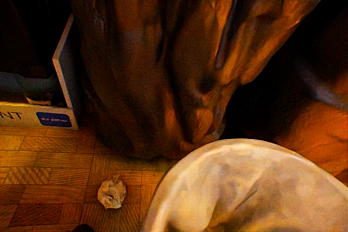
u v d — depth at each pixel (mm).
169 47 253
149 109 334
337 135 375
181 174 221
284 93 382
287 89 374
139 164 511
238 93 553
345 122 351
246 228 341
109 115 382
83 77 418
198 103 310
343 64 297
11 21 324
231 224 397
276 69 418
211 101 329
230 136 617
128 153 453
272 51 268
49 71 411
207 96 312
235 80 308
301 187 269
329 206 255
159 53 269
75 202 438
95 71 326
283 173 278
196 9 194
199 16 200
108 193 421
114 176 448
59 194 441
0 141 481
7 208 412
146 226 188
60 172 466
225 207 342
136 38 245
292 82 361
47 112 472
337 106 330
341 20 281
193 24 207
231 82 323
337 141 398
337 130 367
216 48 237
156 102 328
